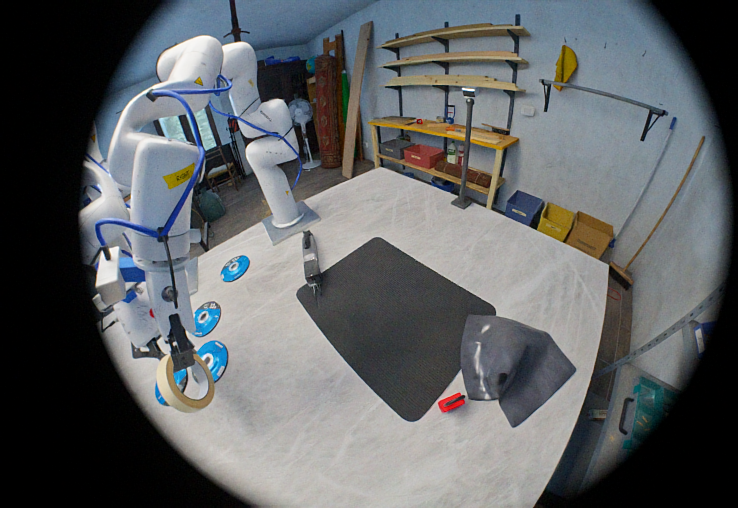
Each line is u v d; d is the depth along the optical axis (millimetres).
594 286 420
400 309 435
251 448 180
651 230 1053
